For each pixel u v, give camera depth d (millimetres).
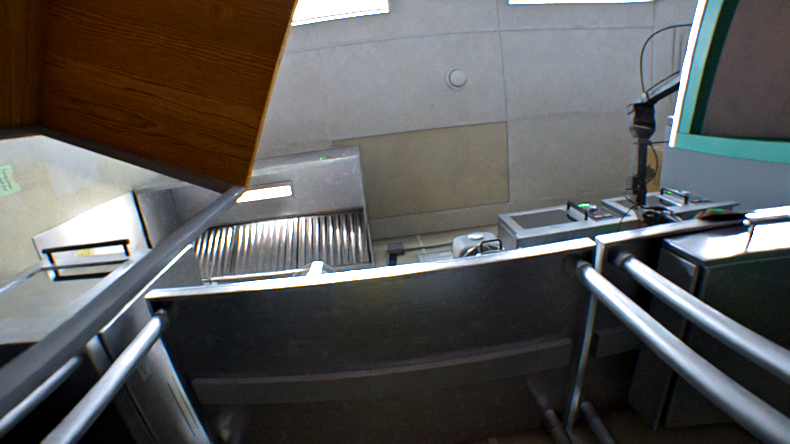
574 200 2553
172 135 771
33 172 1224
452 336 856
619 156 2452
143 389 770
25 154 1195
